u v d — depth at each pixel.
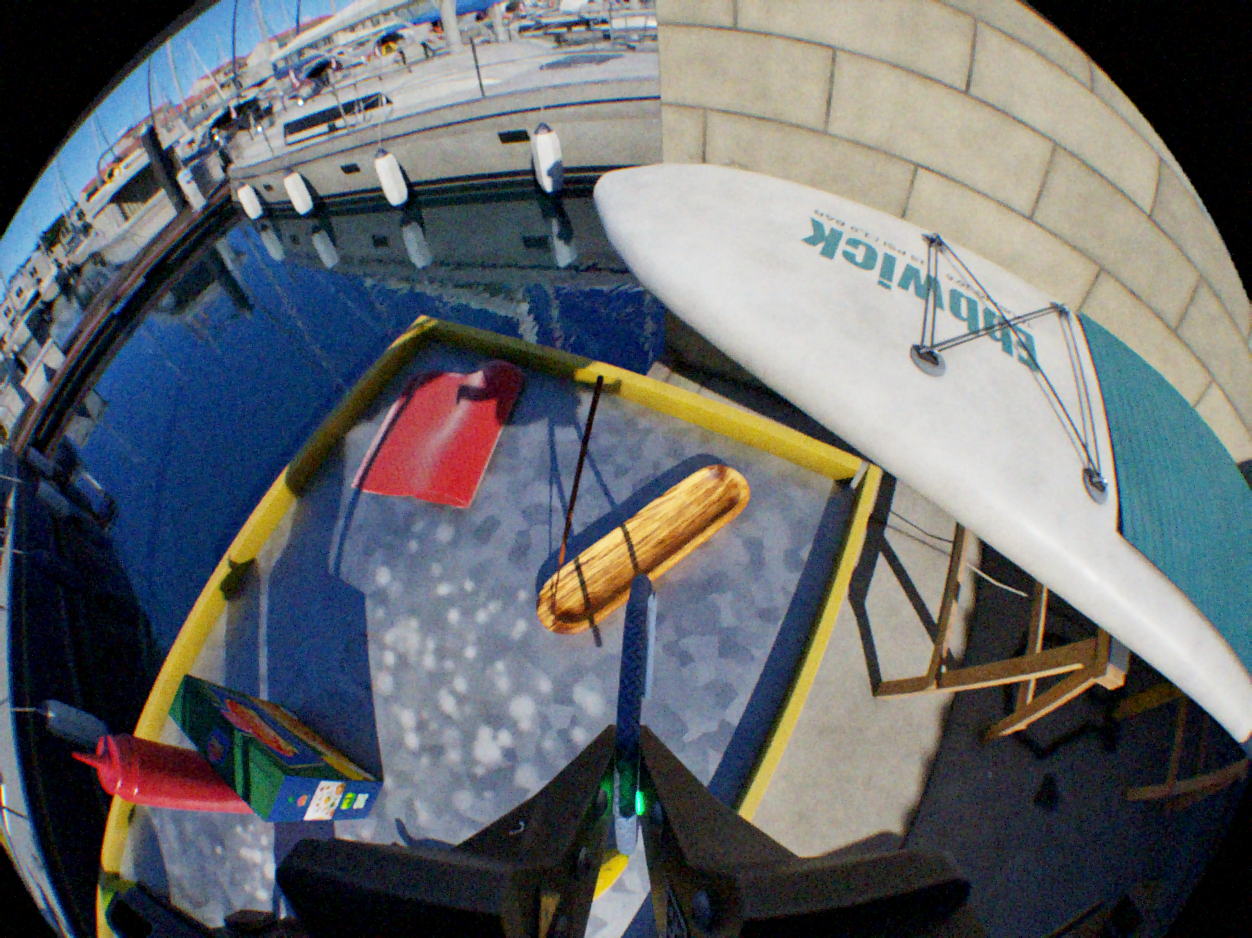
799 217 0.680
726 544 0.421
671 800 0.079
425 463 0.464
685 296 0.645
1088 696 1.067
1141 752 0.911
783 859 0.058
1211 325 0.371
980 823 0.980
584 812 0.075
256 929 0.206
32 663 1.427
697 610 0.397
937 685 0.956
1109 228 0.504
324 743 0.351
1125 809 0.837
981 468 0.510
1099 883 0.738
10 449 2.511
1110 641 0.510
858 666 1.234
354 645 0.404
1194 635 0.357
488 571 0.427
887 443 0.562
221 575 0.417
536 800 0.079
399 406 0.521
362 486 0.477
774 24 0.594
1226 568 0.360
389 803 0.342
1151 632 0.405
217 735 0.243
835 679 1.226
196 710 0.251
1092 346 0.593
